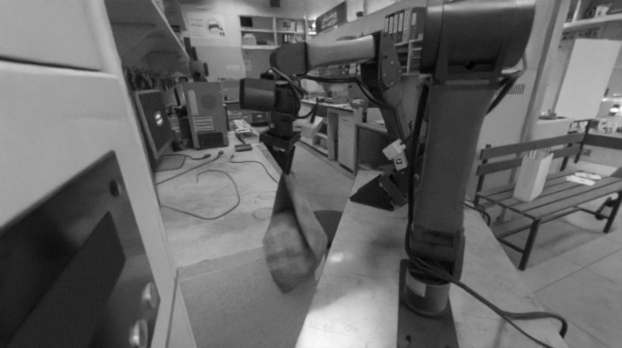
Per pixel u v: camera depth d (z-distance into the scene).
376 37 0.577
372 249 0.534
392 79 0.613
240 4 6.898
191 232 0.686
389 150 0.500
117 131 0.265
